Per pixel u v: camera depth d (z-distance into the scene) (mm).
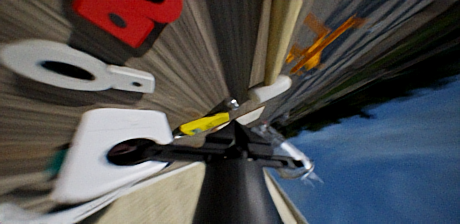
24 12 52
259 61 171
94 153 80
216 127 392
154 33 81
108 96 108
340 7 978
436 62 27991
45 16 55
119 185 75
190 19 84
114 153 86
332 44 1568
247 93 259
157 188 336
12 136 99
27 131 102
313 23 658
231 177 58
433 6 1908
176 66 113
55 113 99
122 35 65
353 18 1229
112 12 56
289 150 4174
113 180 74
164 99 148
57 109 97
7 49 51
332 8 943
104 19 56
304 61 838
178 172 461
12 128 94
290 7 89
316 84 3751
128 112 127
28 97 80
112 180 73
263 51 154
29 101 83
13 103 79
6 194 130
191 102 184
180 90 147
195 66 124
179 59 108
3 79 67
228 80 177
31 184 148
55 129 113
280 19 97
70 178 65
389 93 39409
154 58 97
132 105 131
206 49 112
